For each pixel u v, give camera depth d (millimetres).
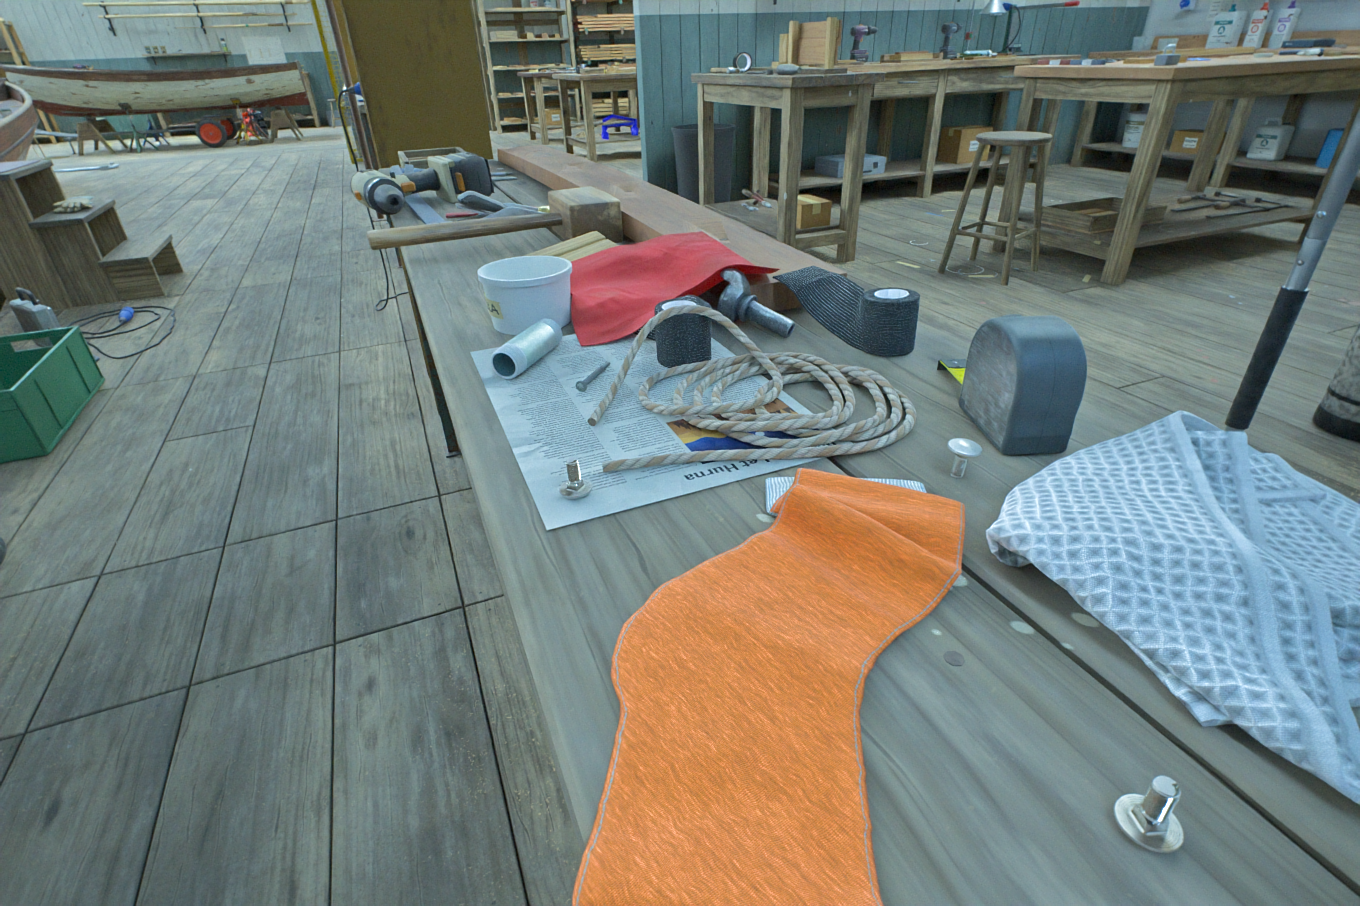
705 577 345
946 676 291
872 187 5493
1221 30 5210
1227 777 251
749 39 4663
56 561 1623
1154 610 289
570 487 412
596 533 385
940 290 3171
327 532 1687
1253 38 5067
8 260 3199
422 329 1810
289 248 4314
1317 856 228
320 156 8578
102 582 1551
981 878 220
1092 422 477
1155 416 2059
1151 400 2149
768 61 4780
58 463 2031
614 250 813
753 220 3746
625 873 216
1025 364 412
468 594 1475
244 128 10020
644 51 4445
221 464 1992
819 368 554
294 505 1795
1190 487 353
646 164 4786
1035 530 326
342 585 1513
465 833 1021
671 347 566
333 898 948
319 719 1207
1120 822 230
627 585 347
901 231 4178
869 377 526
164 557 1622
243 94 9853
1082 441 455
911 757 258
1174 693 273
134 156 9303
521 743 1151
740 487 421
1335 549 345
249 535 1687
